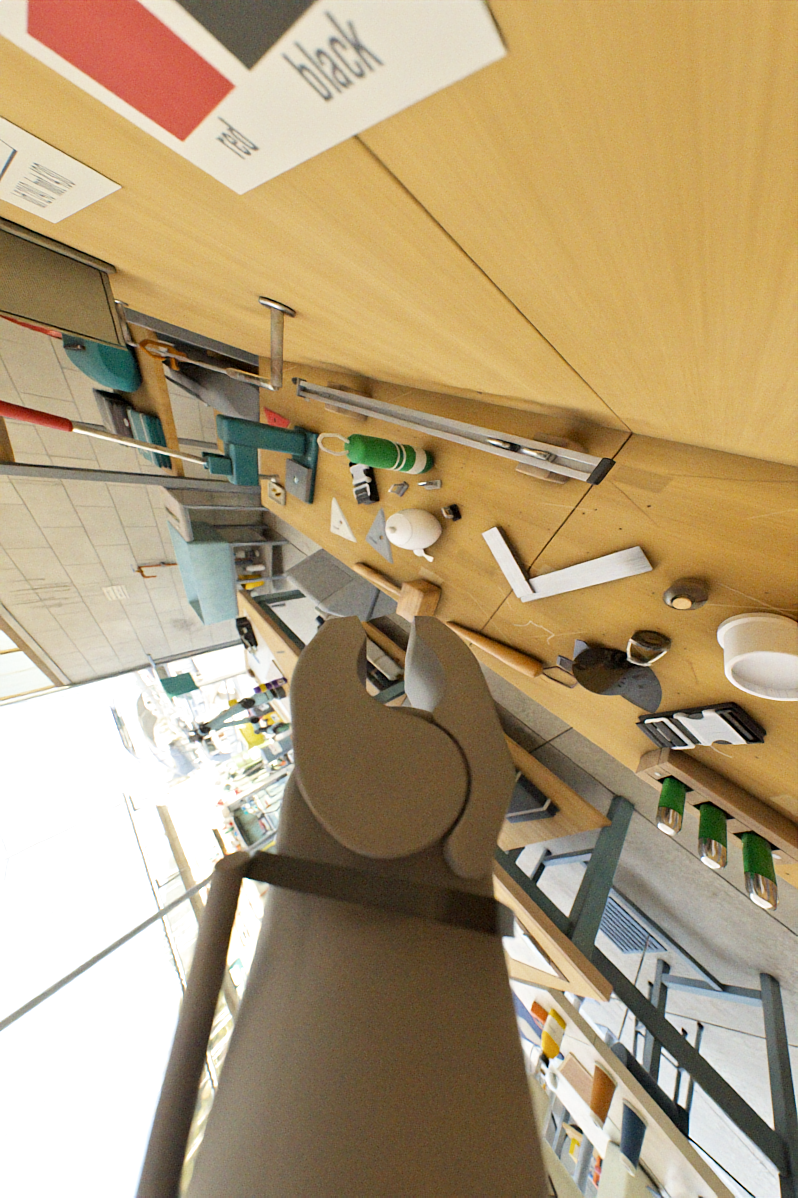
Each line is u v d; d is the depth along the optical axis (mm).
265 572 3291
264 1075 52
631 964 1806
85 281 324
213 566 2714
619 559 410
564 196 84
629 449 374
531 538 494
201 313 448
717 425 241
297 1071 51
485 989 63
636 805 1447
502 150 76
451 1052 54
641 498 382
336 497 818
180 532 2468
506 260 118
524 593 513
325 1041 53
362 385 628
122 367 866
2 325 1601
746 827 379
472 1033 57
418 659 153
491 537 520
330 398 591
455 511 568
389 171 95
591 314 138
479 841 74
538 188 84
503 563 521
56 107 110
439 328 214
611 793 1517
